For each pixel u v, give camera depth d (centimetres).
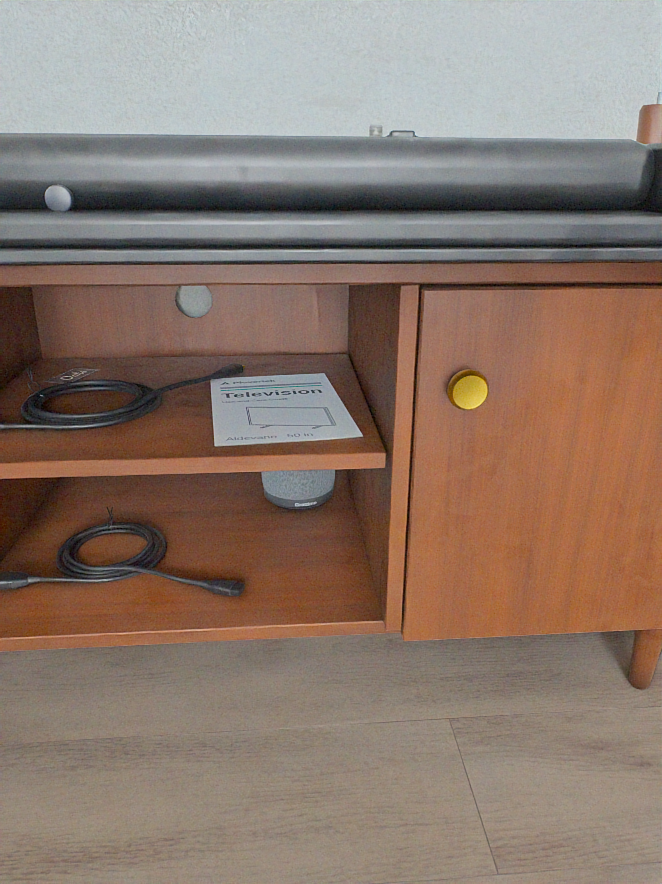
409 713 76.0
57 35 81.8
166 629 66.6
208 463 60.4
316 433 65.4
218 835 62.0
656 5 85.8
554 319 55.8
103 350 93.1
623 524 64.0
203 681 80.5
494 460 60.3
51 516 87.7
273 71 85.1
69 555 77.1
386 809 64.7
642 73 88.7
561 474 61.4
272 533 84.1
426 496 61.1
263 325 93.6
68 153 34.9
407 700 77.9
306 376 83.0
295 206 37.5
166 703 77.2
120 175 35.4
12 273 50.9
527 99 88.7
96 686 79.7
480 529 62.9
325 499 90.2
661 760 70.2
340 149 36.0
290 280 52.7
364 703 77.4
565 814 64.3
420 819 63.7
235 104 86.1
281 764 69.4
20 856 60.0
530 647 86.6
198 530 84.6
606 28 86.3
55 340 92.1
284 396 75.7
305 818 63.7
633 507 63.3
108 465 59.7
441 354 56.1
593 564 65.4
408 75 86.5
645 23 86.5
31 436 64.5
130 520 86.9
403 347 55.7
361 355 80.1
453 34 85.2
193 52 83.6
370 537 76.0
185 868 59.1
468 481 60.8
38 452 60.9
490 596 65.9
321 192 36.7
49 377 82.3
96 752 70.7
